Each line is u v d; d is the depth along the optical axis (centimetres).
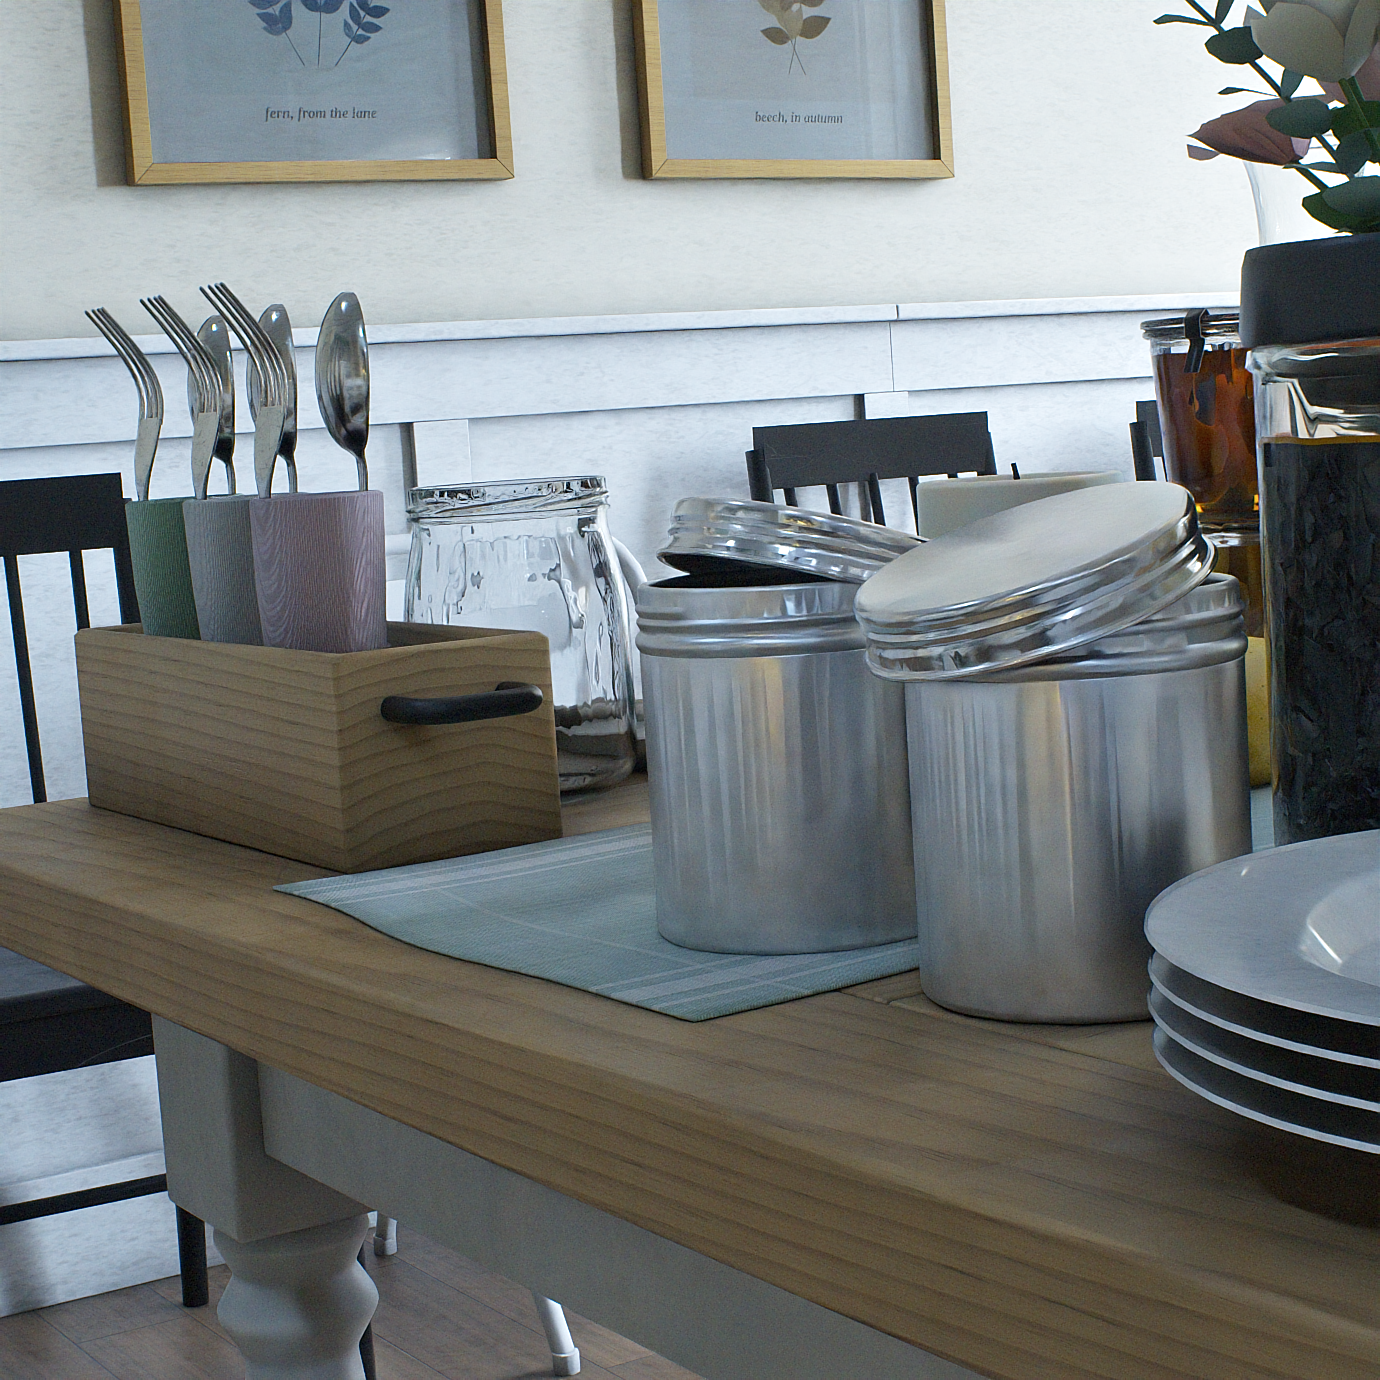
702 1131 55.1
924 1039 59.4
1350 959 51.6
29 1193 269.0
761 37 312.4
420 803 87.6
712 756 68.8
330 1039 71.3
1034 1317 46.2
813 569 67.8
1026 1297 46.3
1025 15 336.2
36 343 262.9
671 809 70.2
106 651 103.9
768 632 67.8
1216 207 356.6
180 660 97.2
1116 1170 48.4
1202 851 59.8
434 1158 90.6
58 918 90.2
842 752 68.3
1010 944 59.9
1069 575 57.7
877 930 69.0
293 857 90.3
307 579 93.4
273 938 76.5
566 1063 60.0
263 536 94.0
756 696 68.1
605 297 303.6
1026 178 337.7
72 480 258.0
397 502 289.7
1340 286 67.9
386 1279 273.2
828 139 318.7
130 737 102.7
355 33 283.0
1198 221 354.9
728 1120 54.3
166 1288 274.5
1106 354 344.8
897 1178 49.3
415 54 287.2
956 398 332.7
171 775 99.3
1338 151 96.1
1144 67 348.0
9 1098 268.6
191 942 79.5
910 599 60.3
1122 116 346.3
